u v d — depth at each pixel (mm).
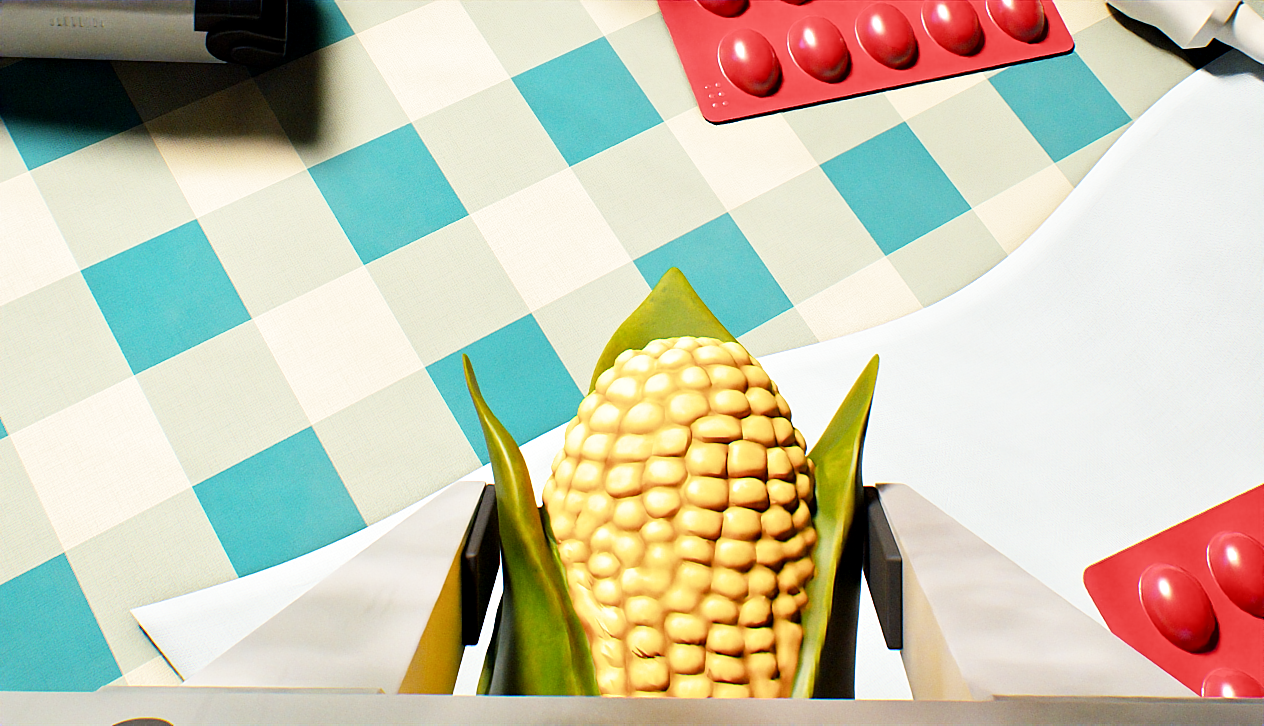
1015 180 417
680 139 408
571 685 238
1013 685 184
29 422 349
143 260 371
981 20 440
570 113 407
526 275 383
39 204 374
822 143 414
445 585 221
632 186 399
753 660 240
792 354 382
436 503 257
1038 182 418
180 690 175
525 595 247
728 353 261
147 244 373
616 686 238
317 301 372
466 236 386
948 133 421
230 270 373
